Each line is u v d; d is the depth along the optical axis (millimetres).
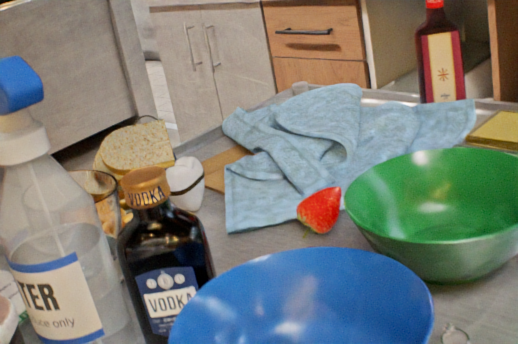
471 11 2076
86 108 3506
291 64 1934
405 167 568
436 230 548
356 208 523
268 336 446
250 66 2057
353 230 597
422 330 367
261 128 769
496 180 539
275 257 455
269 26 1930
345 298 445
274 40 1940
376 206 549
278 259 455
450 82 753
